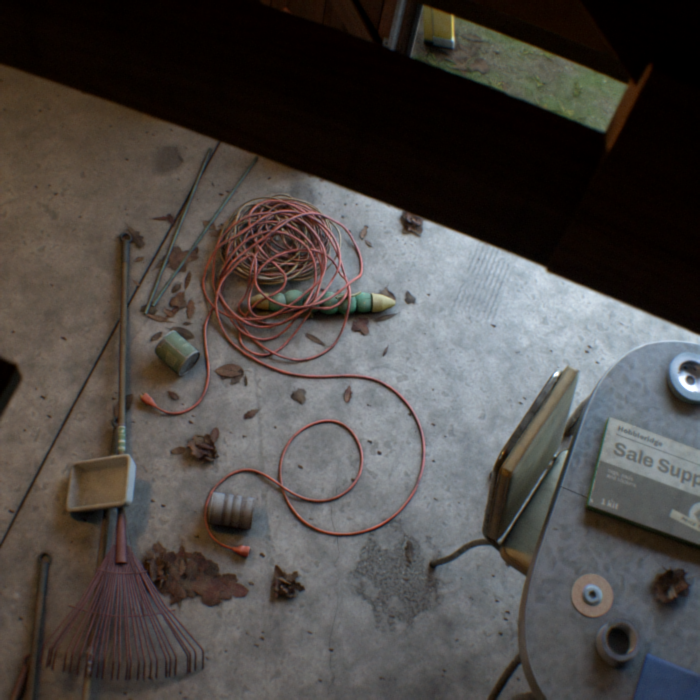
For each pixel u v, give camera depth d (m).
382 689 3.250
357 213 4.040
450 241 4.032
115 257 3.834
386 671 3.278
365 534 3.475
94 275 3.791
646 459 2.831
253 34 0.772
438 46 4.453
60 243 3.835
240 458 3.544
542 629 2.617
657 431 2.908
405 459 3.611
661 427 2.915
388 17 4.167
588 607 2.654
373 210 4.055
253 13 0.782
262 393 3.660
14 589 3.252
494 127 0.759
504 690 3.288
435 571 3.444
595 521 2.765
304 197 4.045
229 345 3.727
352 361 3.755
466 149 0.790
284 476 3.534
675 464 2.834
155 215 3.934
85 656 3.187
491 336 3.866
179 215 3.947
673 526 2.751
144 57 0.834
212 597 3.316
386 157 0.833
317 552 3.429
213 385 3.652
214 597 3.316
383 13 4.158
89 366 3.629
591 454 2.852
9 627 3.196
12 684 3.116
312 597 3.360
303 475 3.543
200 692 3.181
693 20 0.612
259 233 3.805
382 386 3.724
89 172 3.989
